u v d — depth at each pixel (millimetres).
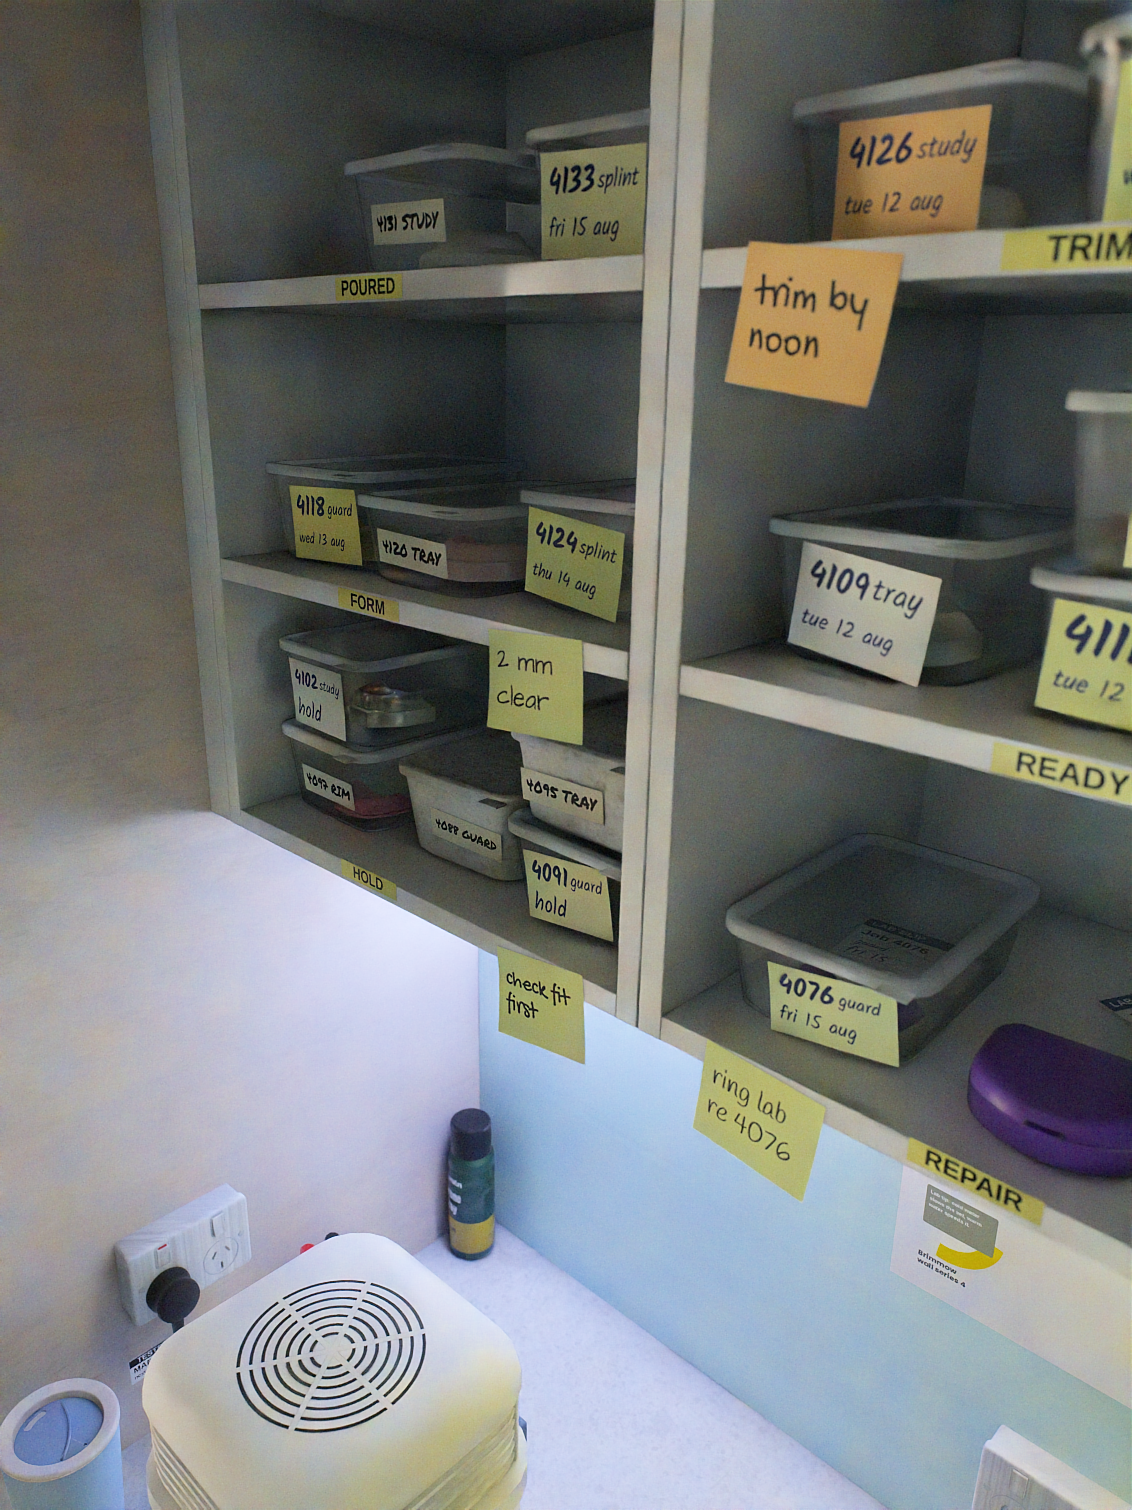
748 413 563
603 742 698
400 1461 660
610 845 690
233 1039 1035
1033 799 767
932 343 677
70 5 738
